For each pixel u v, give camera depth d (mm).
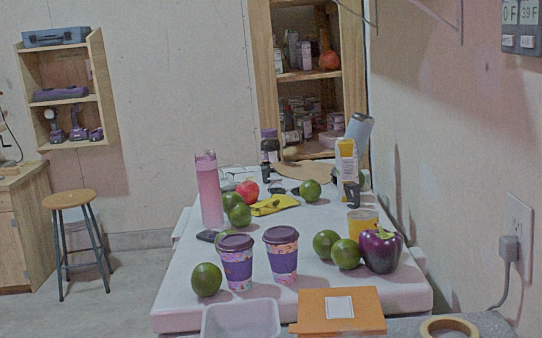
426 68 1350
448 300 1348
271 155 2034
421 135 1456
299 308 908
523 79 832
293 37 2568
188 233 1521
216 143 3571
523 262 880
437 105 1287
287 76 2271
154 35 3383
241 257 1128
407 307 1107
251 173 2068
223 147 3579
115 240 3729
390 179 1930
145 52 3412
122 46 3402
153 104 3501
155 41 3393
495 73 935
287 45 2624
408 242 1736
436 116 1303
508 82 886
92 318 2892
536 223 834
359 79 2201
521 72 837
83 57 3407
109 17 3354
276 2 2212
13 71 3445
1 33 3381
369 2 2013
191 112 3515
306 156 2328
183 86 3469
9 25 3368
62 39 3142
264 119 2246
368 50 2126
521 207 869
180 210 3700
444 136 1255
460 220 1197
